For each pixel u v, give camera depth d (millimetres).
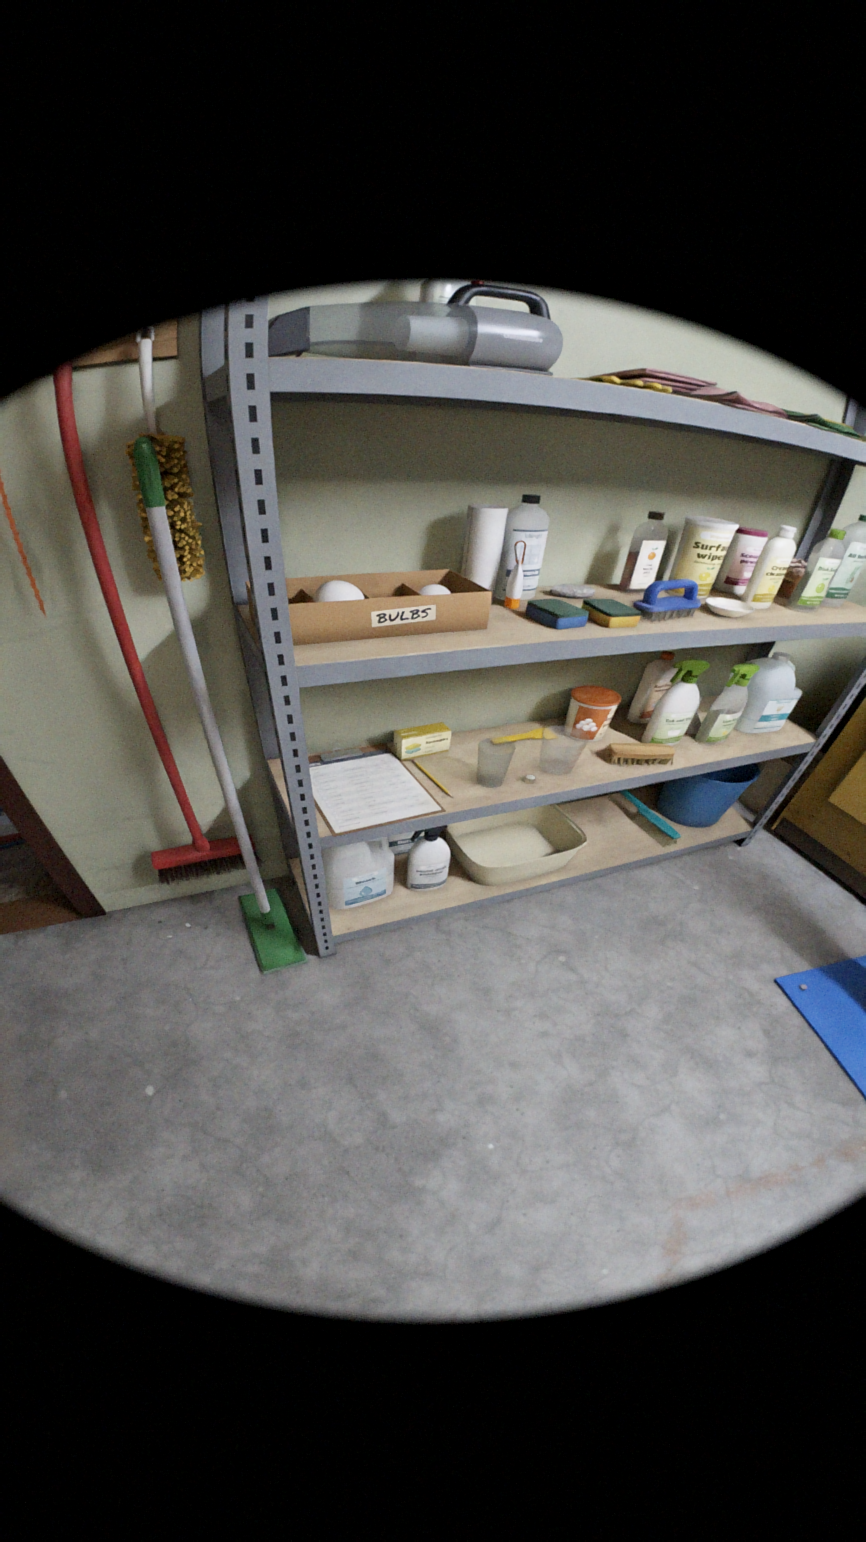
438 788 1187
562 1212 911
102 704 1029
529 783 1213
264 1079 1110
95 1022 1187
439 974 1352
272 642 715
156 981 1291
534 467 966
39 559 803
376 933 1447
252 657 1055
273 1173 952
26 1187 863
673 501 1114
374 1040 1200
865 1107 1066
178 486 737
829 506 1230
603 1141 1027
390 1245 854
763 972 1383
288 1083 1107
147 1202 881
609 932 1483
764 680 1352
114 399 671
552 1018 1263
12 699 954
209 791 1279
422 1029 1228
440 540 1020
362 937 1435
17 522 750
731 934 1489
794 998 1303
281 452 813
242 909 1479
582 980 1353
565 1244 860
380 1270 814
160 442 688
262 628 696
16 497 723
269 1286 770
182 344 640
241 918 1467
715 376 912
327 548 960
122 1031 1175
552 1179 964
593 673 1426
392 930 1458
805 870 1715
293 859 1533
